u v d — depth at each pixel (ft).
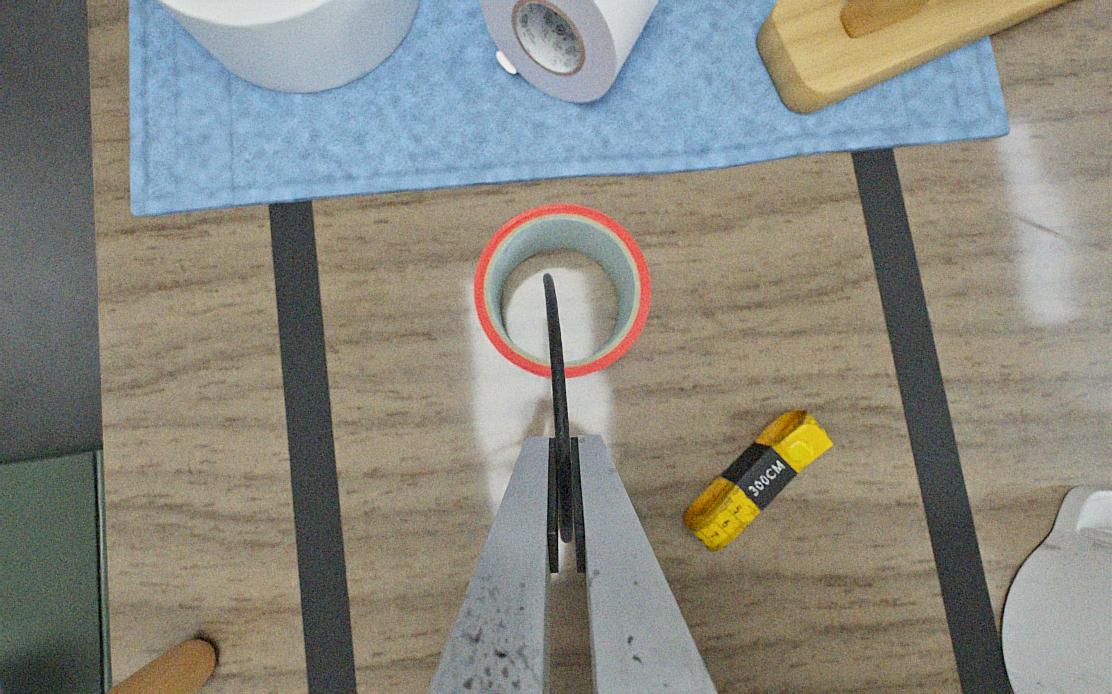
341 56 0.818
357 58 0.839
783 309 0.858
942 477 0.827
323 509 0.817
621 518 0.289
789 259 0.868
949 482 0.826
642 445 0.831
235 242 0.867
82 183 2.325
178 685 0.694
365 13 0.778
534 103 0.883
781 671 0.793
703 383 0.843
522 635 0.220
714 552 0.813
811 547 0.814
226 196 0.862
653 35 0.898
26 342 1.976
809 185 0.883
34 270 2.046
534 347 0.849
